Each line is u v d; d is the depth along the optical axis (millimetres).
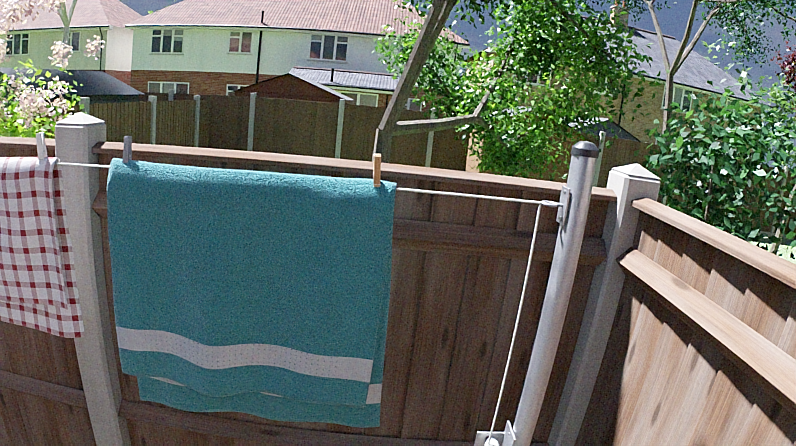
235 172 721
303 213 725
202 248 729
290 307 773
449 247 1076
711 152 2039
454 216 1086
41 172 705
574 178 723
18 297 764
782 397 512
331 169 1022
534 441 1261
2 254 738
